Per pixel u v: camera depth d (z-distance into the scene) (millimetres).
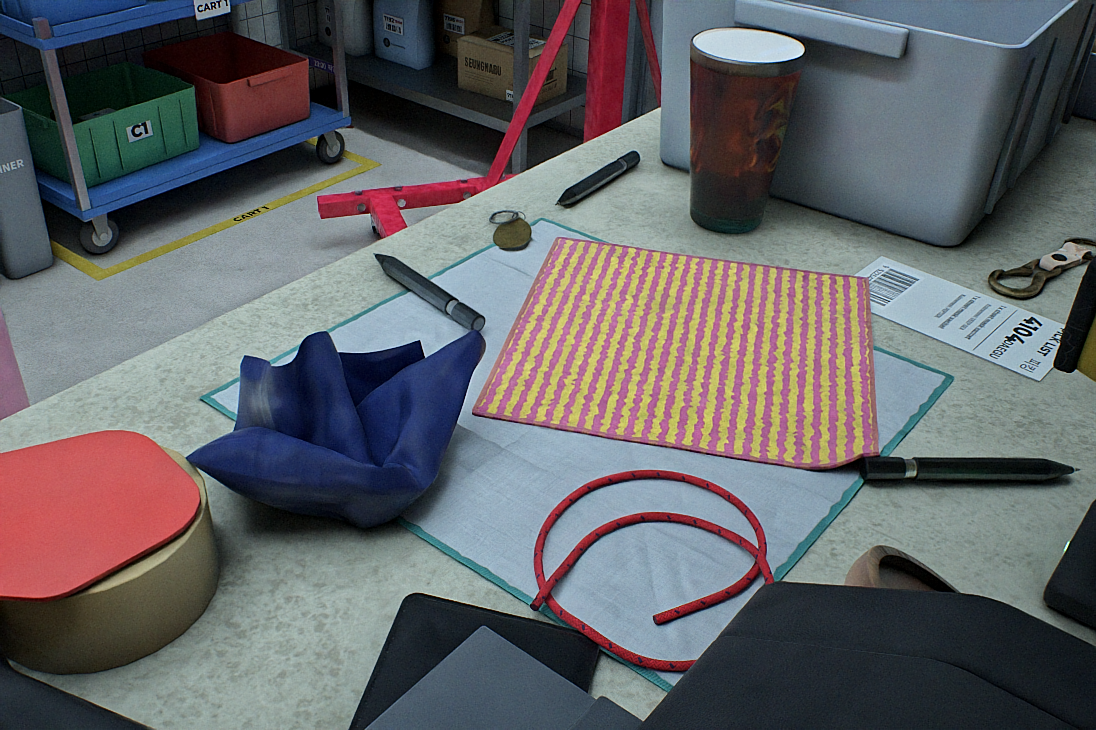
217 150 2832
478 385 677
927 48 786
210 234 2756
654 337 727
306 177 3068
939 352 730
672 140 959
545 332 729
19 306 2433
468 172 3134
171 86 2812
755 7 837
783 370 700
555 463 615
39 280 2533
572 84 3212
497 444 627
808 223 891
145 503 496
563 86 3124
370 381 626
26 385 2180
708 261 824
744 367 700
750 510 580
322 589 529
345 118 3059
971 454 637
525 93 1902
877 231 883
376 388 613
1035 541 575
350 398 580
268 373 565
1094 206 938
